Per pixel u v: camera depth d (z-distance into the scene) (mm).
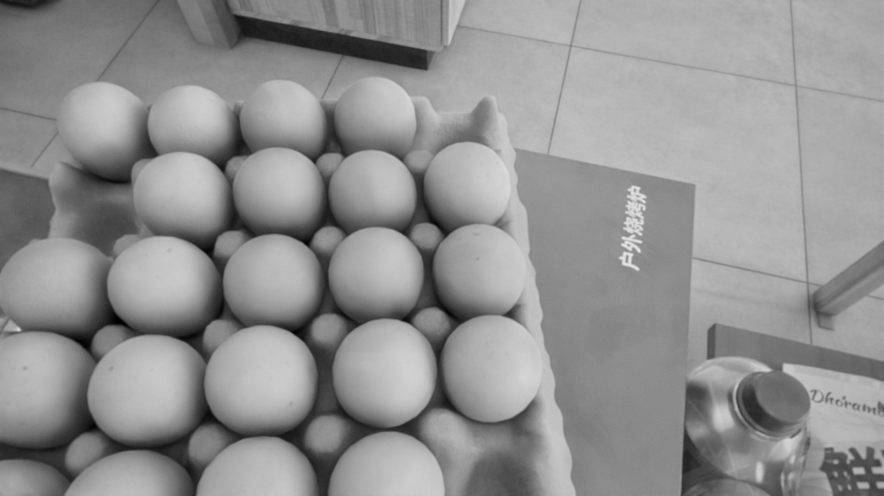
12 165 1385
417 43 1459
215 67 1549
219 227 274
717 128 1450
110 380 210
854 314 1201
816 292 1212
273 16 1504
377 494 195
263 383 214
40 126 1446
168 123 275
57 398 217
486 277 243
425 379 226
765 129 1448
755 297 1220
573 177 349
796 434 286
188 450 226
